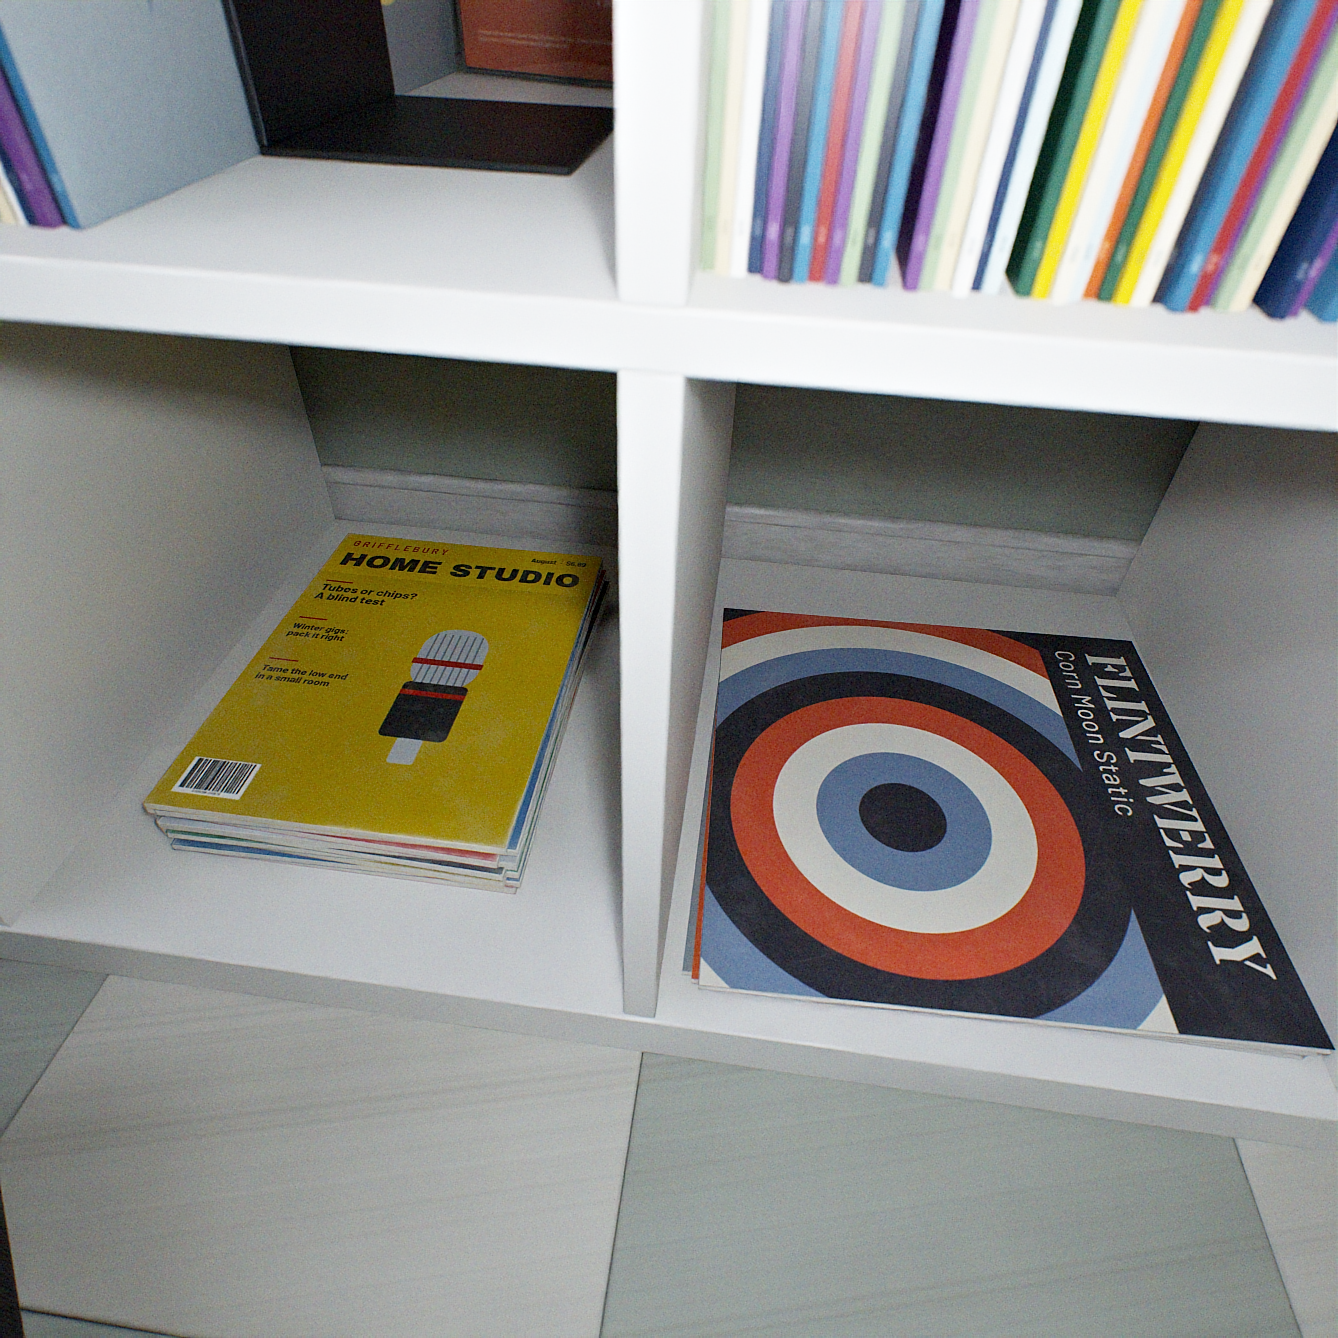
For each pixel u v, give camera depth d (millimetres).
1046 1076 411
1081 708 587
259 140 288
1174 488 631
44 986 467
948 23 185
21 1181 396
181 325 211
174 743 555
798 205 196
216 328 210
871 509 703
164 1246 379
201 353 555
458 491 730
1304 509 481
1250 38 168
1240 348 185
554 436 696
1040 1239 391
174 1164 403
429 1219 390
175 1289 367
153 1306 362
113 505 493
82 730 488
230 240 220
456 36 523
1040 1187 407
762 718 570
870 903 465
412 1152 410
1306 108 175
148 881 477
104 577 492
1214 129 178
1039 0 167
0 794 437
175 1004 461
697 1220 393
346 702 525
